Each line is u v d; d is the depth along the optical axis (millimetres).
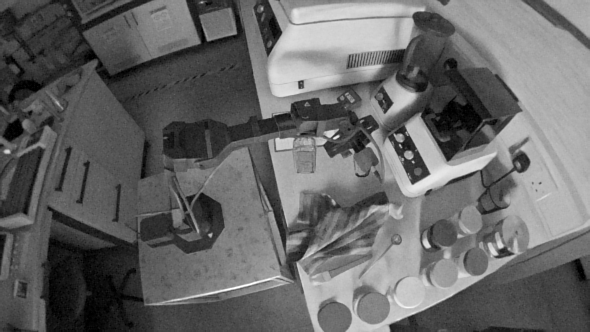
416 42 480
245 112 2000
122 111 1489
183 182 824
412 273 543
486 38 532
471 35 584
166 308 1257
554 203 391
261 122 468
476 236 570
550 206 404
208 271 673
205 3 2085
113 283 1312
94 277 1320
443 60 696
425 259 557
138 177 1584
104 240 1132
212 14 2231
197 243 707
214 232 725
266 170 1723
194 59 2448
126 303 1251
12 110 754
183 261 687
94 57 2190
